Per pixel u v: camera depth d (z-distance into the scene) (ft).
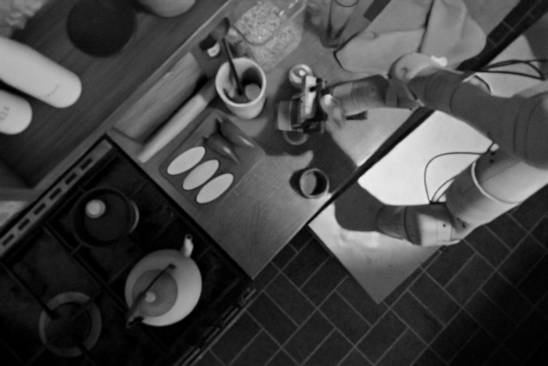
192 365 3.767
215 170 3.282
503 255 6.166
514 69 3.699
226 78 3.143
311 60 3.461
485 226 6.216
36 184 1.242
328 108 2.503
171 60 1.302
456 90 1.751
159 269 2.857
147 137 3.363
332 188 3.336
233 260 3.407
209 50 3.205
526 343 6.021
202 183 3.273
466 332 6.041
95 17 1.275
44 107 1.269
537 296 6.096
